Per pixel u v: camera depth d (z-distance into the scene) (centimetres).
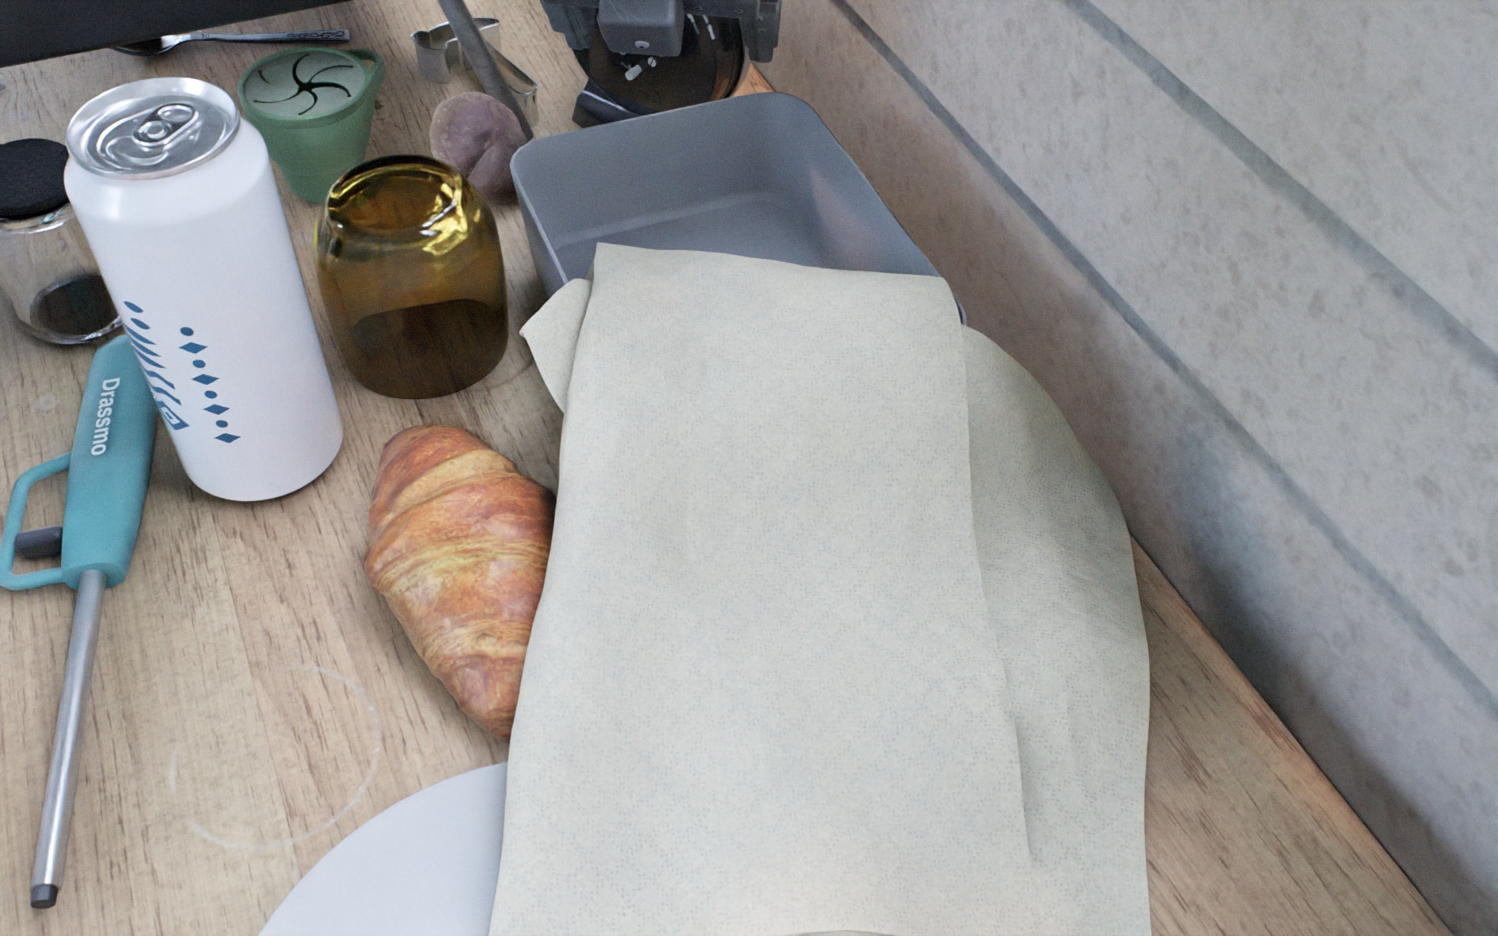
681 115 64.1
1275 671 54.5
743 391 51.1
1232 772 48.0
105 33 57.9
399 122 72.6
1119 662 48.8
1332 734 52.4
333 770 47.1
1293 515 51.8
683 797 44.2
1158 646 51.5
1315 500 49.1
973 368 52.7
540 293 63.8
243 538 53.7
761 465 50.8
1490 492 42.4
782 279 55.6
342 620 51.2
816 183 65.2
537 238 59.2
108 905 43.6
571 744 43.9
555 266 56.4
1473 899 47.9
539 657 45.3
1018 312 65.3
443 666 47.7
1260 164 48.1
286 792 46.5
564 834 42.5
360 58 67.5
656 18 54.6
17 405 58.1
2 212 55.2
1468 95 39.0
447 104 66.1
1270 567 53.5
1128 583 52.7
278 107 63.4
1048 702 47.5
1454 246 40.5
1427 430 44.1
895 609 49.9
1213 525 56.0
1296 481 49.8
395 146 71.2
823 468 51.3
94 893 43.9
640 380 50.0
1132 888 44.9
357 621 51.2
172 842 45.1
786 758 45.5
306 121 62.8
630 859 42.9
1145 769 47.2
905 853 44.4
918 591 50.3
